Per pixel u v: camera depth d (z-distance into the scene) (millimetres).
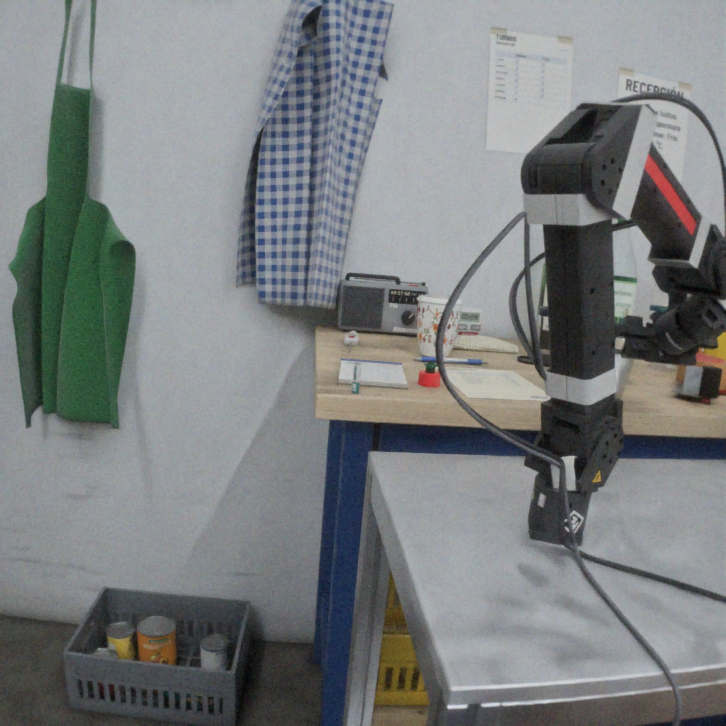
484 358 1255
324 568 1562
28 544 1605
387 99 1415
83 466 1565
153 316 1494
